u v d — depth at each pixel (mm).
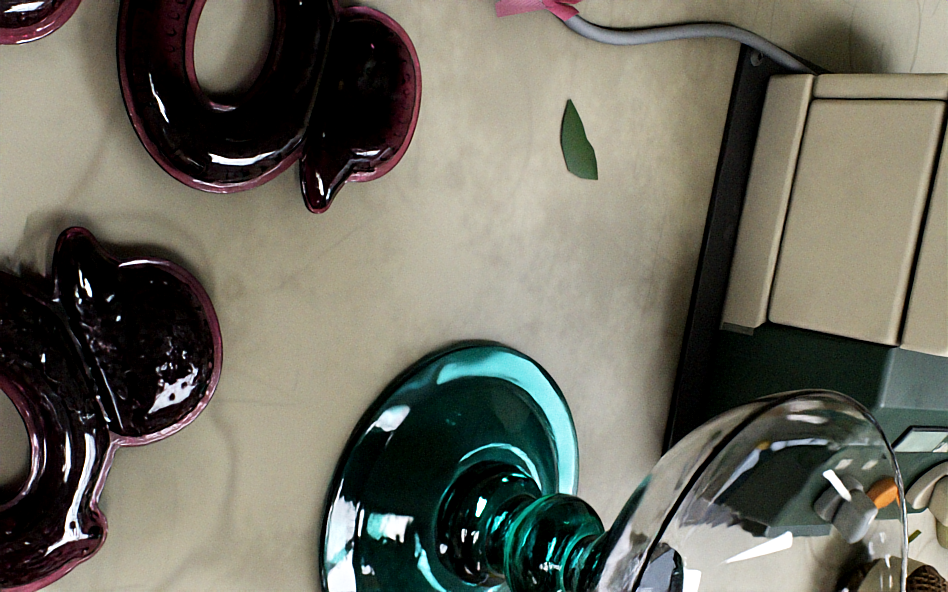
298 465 382
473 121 413
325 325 380
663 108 492
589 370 486
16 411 312
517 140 431
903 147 483
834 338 498
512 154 431
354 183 379
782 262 519
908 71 643
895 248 480
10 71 296
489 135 420
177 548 354
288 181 361
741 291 533
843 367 492
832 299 499
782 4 544
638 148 485
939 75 475
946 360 517
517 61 424
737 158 532
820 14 569
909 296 481
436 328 417
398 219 395
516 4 401
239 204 349
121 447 335
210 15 333
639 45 474
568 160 453
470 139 414
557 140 447
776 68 542
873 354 483
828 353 498
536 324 456
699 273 528
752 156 538
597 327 485
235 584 372
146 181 327
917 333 470
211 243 345
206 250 344
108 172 318
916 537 748
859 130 498
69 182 311
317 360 380
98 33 311
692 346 531
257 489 372
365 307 391
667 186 504
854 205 496
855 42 597
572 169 455
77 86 309
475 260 426
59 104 306
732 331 535
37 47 300
